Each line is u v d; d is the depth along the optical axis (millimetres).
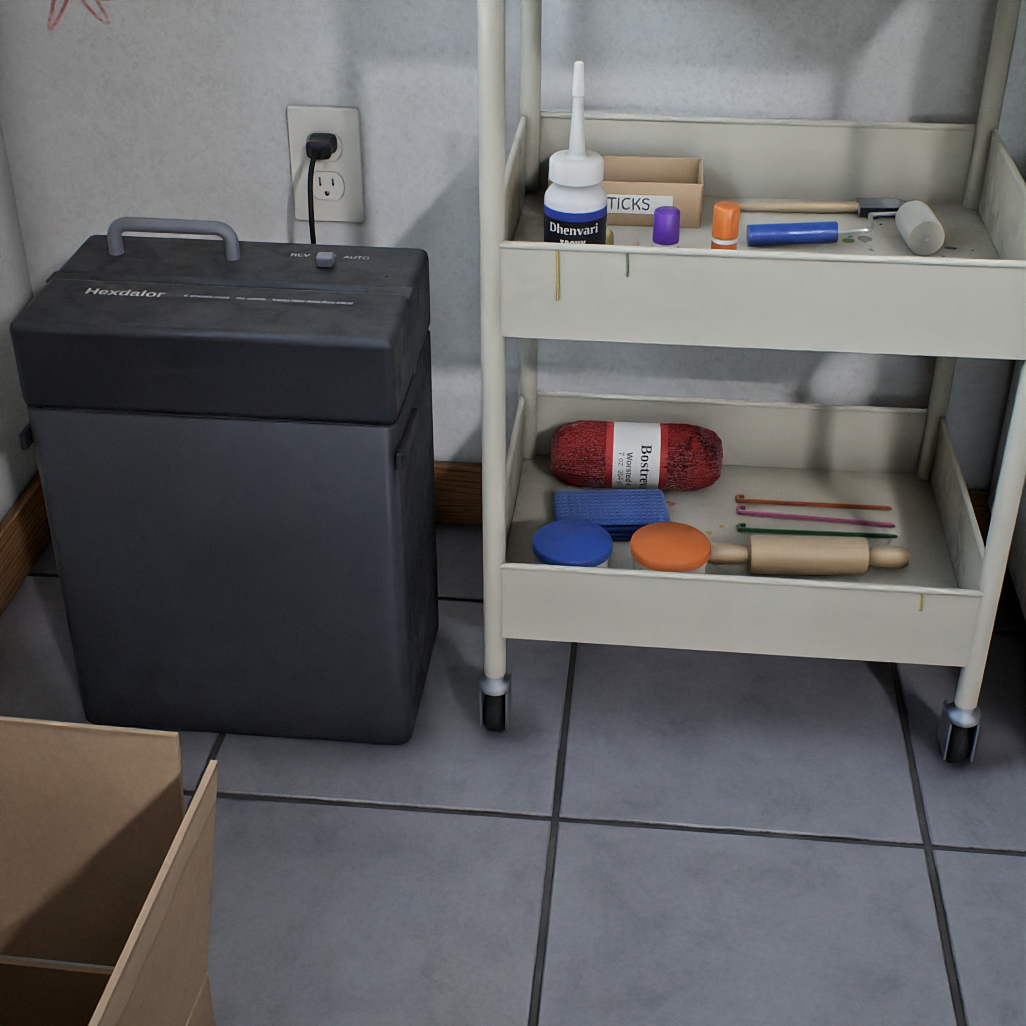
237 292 1207
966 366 1513
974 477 1578
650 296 1113
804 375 1535
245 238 1517
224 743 1349
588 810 1277
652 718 1380
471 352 1559
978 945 1155
